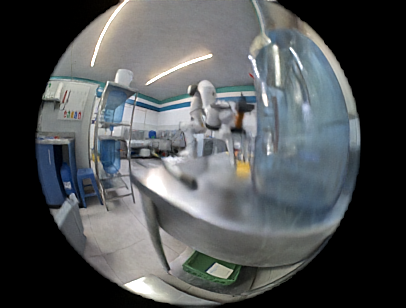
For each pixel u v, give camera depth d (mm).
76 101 550
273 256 66
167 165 258
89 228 284
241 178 235
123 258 229
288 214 75
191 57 1715
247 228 74
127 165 2522
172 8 387
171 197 133
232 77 2341
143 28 694
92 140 2162
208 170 295
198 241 159
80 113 658
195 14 560
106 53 914
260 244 60
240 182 208
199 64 1965
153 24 668
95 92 816
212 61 1806
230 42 1132
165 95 4007
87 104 752
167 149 3514
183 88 3345
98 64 1114
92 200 689
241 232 75
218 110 447
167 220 209
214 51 1464
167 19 621
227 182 208
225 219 92
